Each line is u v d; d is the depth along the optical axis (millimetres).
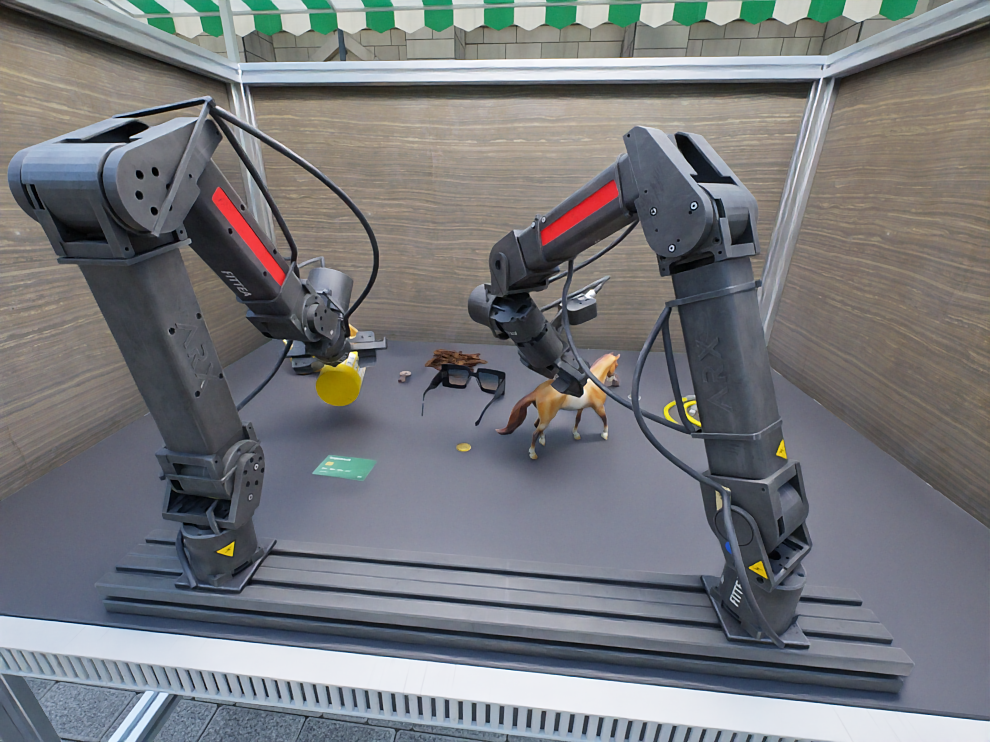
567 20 2491
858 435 817
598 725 394
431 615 419
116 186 283
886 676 395
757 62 924
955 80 672
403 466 710
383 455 739
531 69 975
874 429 792
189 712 1049
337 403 783
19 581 498
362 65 996
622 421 856
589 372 501
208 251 421
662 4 2414
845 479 692
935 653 432
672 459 394
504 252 569
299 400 923
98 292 332
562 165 1069
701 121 1007
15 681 600
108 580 452
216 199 387
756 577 371
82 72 707
